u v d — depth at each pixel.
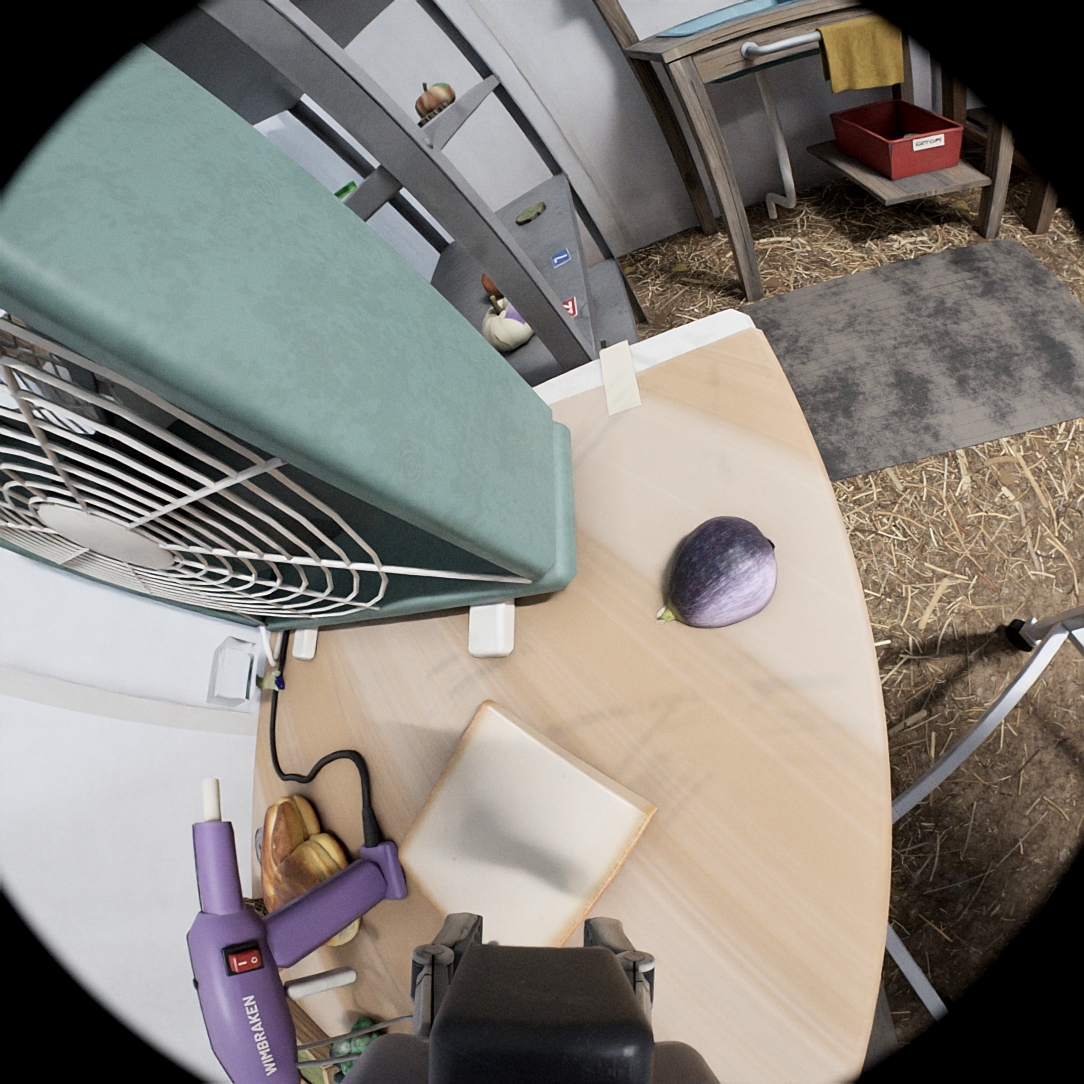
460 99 0.320
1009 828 0.316
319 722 0.330
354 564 0.183
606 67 0.763
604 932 0.091
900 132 0.607
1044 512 0.439
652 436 0.233
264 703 0.413
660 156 1.047
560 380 0.301
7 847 0.137
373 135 0.196
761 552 0.157
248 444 0.176
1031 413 0.481
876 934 0.081
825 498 0.163
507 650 0.230
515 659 0.234
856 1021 0.063
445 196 0.250
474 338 0.166
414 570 0.188
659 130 0.954
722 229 1.225
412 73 0.772
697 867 0.136
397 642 0.301
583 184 1.191
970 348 0.601
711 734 0.159
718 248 1.204
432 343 0.139
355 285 0.109
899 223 0.781
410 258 0.979
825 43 0.309
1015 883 0.257
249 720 0.441
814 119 0.772
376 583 0.277
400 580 0.261
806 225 1.002
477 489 0.144
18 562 0.234
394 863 0.217
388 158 0.215
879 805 0.106
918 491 0.640
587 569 0.228
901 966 0.247
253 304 0.077
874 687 0.127
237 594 0.257
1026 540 0.459
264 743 0.386
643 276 1.376
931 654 0.539
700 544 0.171
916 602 0.588
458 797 0.203
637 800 0.160
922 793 0.357
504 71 0.790
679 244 1.329
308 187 0.094
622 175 1.139
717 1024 0.093
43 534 0.151
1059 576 0.394
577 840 0.159
